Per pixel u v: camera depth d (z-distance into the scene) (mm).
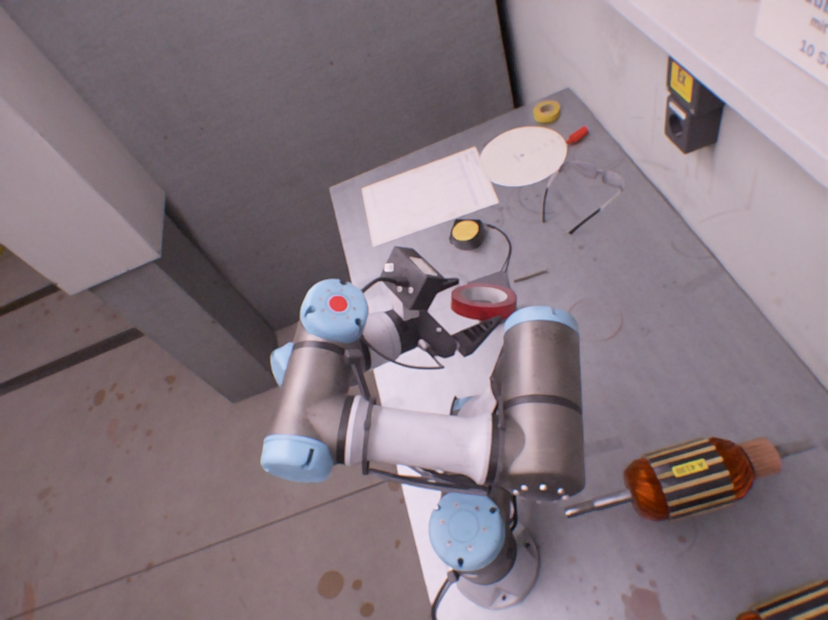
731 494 678
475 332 683
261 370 2075
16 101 1171
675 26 432
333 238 2041
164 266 1618
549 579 763
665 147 1010
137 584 1873
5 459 2395
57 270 1484
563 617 732
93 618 1849
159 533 1961
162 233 1598
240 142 1660
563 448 456
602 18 1052
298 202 1880
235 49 1456
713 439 716
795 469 749
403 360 1042
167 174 1679
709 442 713
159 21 1360
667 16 442
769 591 682
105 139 1482
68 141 1306
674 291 957
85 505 2127
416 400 985
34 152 1229
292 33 1461
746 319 890
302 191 1850
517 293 1052
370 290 1167
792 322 830
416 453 470
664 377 876
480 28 1578
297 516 1845
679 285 961
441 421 480
